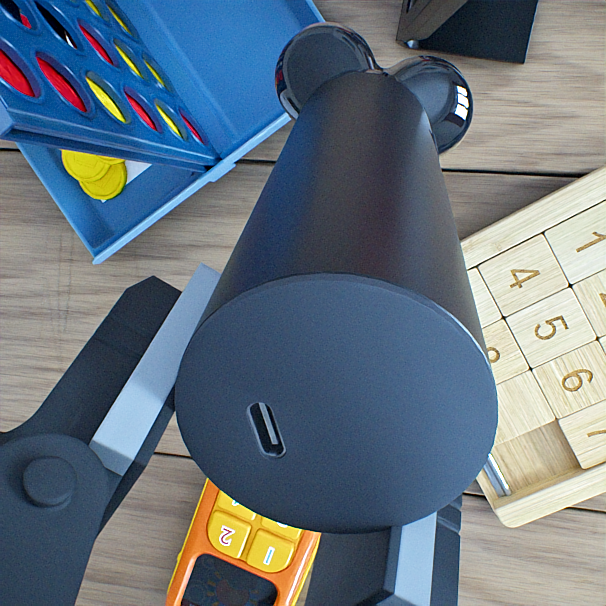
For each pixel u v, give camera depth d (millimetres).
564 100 322
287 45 185
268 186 109
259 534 358
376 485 79
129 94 276
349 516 82
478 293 326
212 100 353
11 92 176
